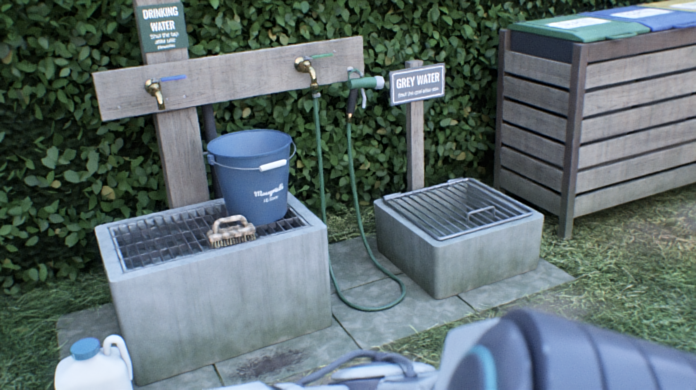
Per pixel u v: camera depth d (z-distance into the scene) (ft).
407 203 8.798
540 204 9.537
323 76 8.068
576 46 8.218
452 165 10.767
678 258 8.548
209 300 6.787
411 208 9.148
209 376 6.902
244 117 8.729
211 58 7.408
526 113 9.379
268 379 6.795
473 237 7.835
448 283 7.934
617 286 8.063
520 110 9.485
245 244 6.844
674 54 8.906
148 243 7.061
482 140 10.596
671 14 9.164
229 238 6.793
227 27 8.318
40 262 8.481
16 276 8.590
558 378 0.695
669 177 9.742
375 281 8.527
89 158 8.210
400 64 9.702
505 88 9.687
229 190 7.055
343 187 10.040
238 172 6.868
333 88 9.174
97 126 8.182
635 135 9.119
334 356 7.085
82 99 8.031
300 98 9.293
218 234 6.757
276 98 9.032
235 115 8.677
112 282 6.285
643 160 9.367
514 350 0.755
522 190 9.848
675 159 9.661
